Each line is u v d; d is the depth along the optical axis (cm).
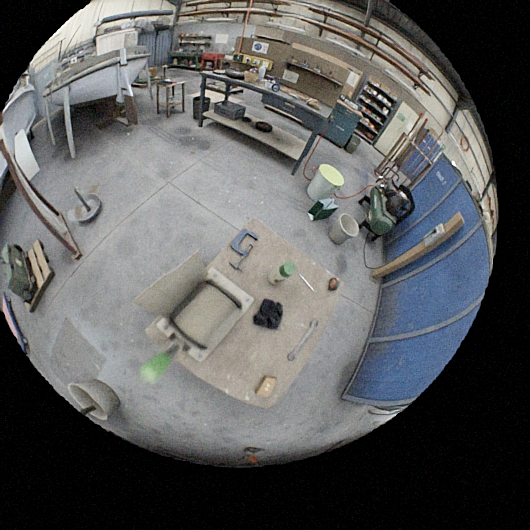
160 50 500.6
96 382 40.4
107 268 105.8
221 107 221.6
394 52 175.3
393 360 53.6
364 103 361.7
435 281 63.5
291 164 226.8
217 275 76.9
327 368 87.1
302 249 152.4
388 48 179.9
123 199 145.2
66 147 171.8
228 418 54.5
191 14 326.0
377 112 352.2
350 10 141.7
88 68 101.1
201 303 52.5
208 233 144.5
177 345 36.9
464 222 47.0
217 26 378.5
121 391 48.4
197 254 60.2
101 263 106.2
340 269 146.2
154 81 365.7
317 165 241.9
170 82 208.9
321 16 221.8
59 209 117.4
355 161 293.0
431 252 83.7
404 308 84.0
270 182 195.9
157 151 193.4
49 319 55.3
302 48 339.3
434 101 179.1
